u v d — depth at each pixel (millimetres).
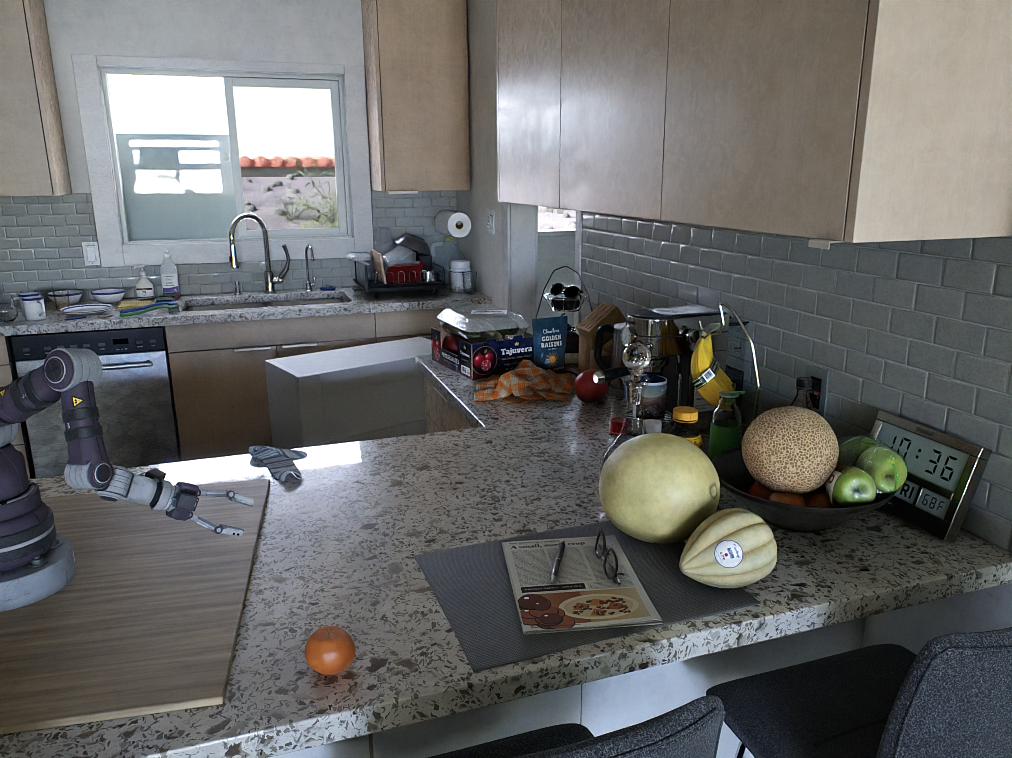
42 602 1147
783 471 1323
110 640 1053
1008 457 1291
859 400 1598
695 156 1510
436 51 3838
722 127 1419
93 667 996
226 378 3620
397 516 1454
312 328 3695
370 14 3758
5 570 1144
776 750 1210
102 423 3488
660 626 1099
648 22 1629
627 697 1480
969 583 1254
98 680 971
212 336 3553
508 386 2200
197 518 1179
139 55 3707
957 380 1372
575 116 2012
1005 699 952
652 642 1065
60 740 886
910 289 1448
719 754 1602
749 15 1318
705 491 1257
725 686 1362
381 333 3812
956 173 1176
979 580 1260
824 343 1678
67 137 3692
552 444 1830
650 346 1795
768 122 1297
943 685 930
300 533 1387
